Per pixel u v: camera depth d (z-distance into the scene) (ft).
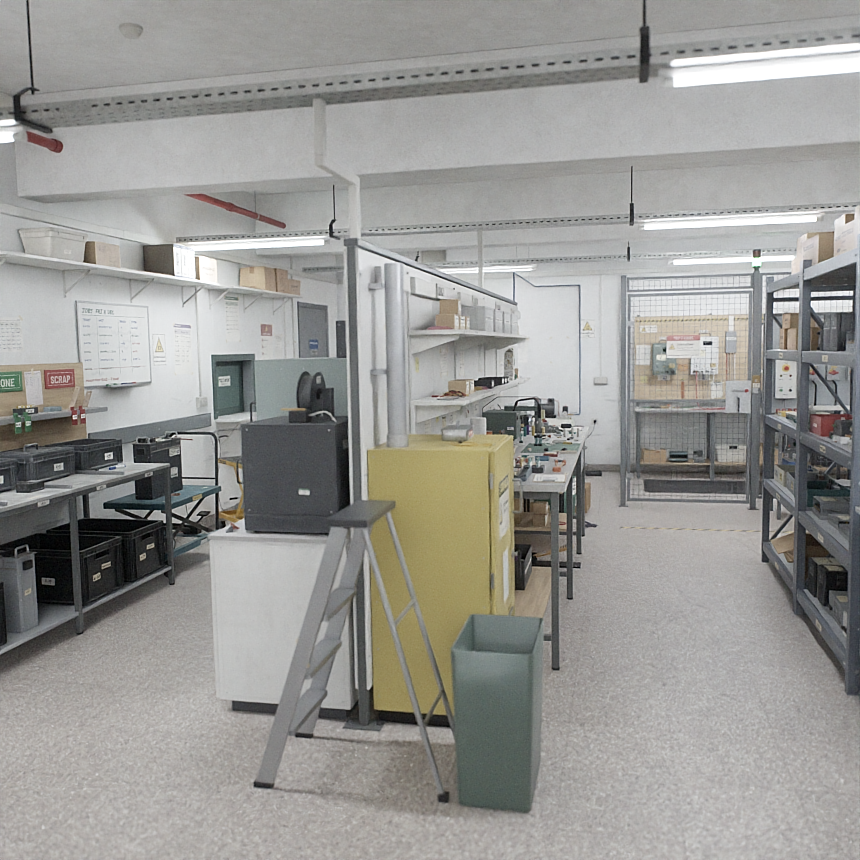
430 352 15.125
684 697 12.333
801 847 8.628
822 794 9.629
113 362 20.319
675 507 26.616
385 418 12.250
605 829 9.013
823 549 16.141
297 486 11.699
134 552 17.473
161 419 22.513
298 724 10.106
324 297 34.838
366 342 11.328
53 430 17.904
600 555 20.730
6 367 16.531
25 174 17.034
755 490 26.017
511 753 9.312
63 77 15.872
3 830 9.203
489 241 26.575
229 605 11.916
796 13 13.422
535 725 9.600
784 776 10.042
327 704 11.723
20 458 15.788
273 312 29.705
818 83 13.705
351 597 10.622
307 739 11.222
